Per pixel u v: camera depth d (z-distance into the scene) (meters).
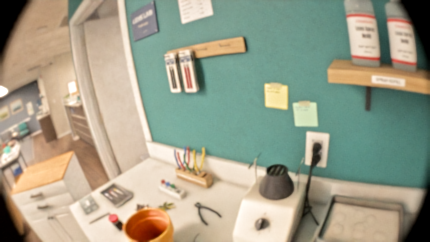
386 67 0.289
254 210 0.482
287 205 0.450
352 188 0.503
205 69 0.709
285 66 0.537
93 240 0.550
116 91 1.901
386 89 0.372
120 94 1.942
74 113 4.114
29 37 1.712
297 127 0.584
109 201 0.760
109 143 1.944
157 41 0.798
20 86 5.598
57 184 1.253
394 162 0.404
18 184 1.157
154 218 0.549
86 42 1.556
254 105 0.648
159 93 0.914
